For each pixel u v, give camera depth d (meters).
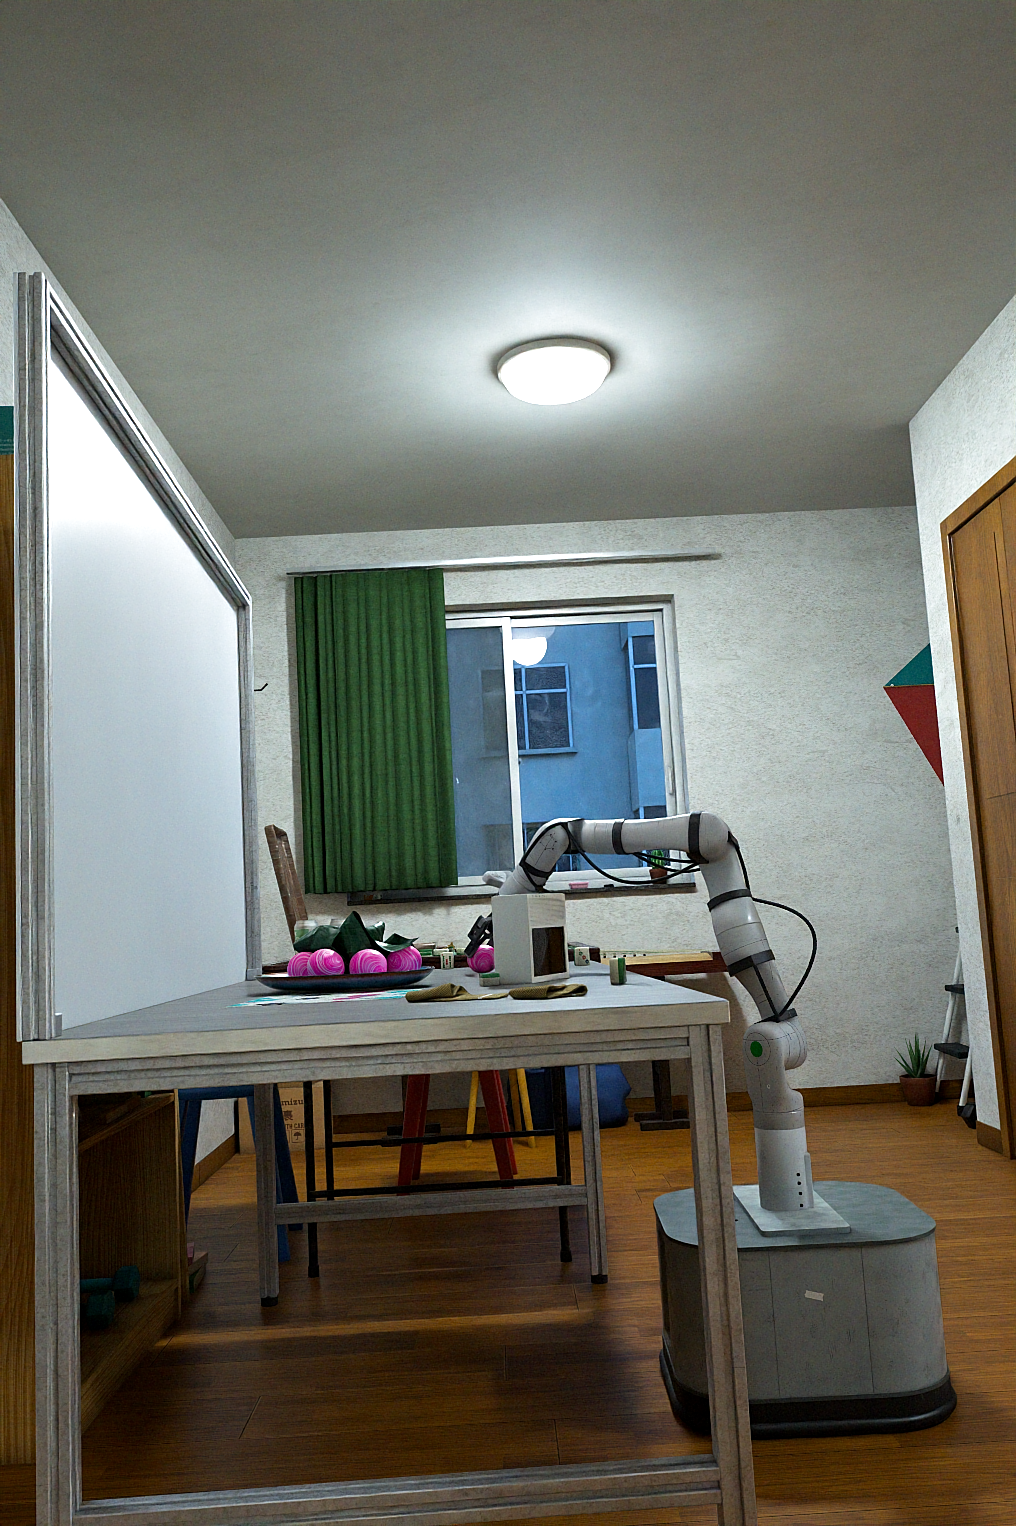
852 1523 1.722
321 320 3.602
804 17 2.478
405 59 2.536
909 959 5.346
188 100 2.624
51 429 1.666
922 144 2.917
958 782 4.317
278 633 5.492
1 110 2.623
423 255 3.282
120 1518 1.390
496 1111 3.932
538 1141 4.802
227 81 2.572
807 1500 1.795
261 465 4.693
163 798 2.204
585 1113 2.951
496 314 3.623
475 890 5.470
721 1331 1.442
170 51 2.476
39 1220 1.427
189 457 4.576
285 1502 1.399
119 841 1.903
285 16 2.398
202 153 2.804
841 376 4.181
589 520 5.559
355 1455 2.033
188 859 2.385
